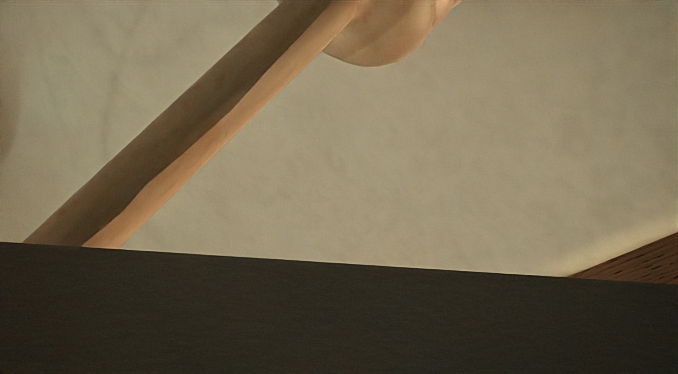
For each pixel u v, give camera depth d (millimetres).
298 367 63
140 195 176
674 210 231
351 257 265
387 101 247
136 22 264
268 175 266
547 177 239
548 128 235
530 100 234
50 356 63
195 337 64
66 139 285
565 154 235
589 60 226
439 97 242
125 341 64
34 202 297
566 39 226
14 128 290
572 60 227
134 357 63
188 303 67
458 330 66
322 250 268
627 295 69
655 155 228
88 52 272
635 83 224
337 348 64
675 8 216
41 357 62
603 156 232
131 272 69
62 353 63
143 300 67
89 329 65
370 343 65
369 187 256
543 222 243
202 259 71
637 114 226
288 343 64
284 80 194
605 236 239
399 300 68
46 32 275
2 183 299
